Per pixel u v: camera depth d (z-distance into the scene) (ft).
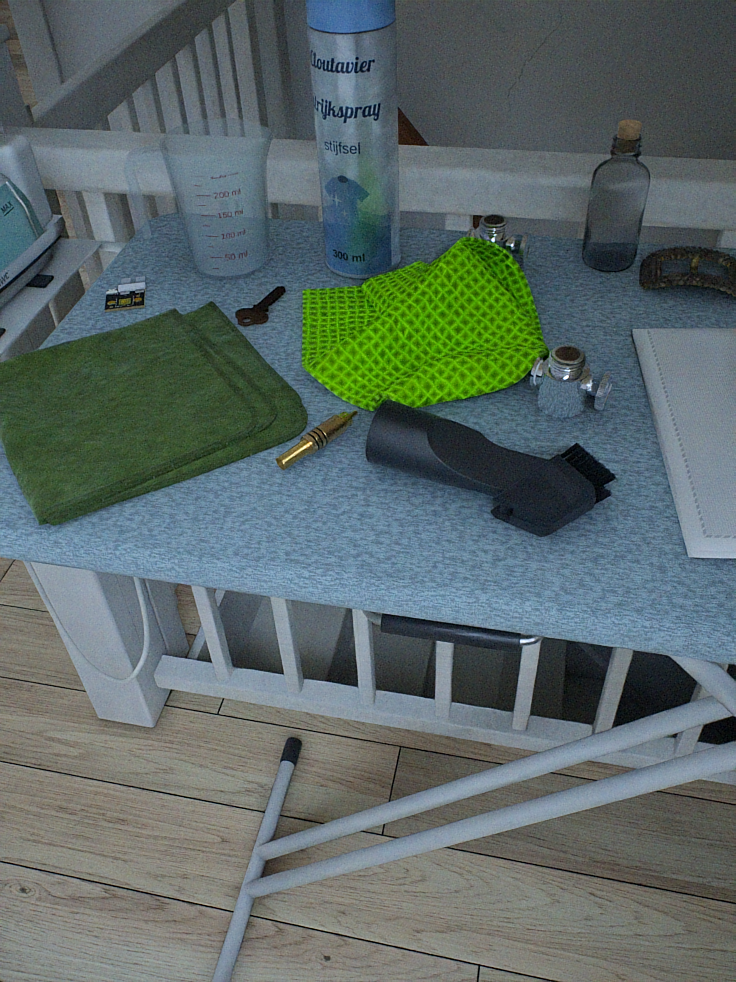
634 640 1.356
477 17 5.061
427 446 1.509
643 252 2.152
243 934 3.791
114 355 1.877
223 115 4.845
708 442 1.611
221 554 1.476
